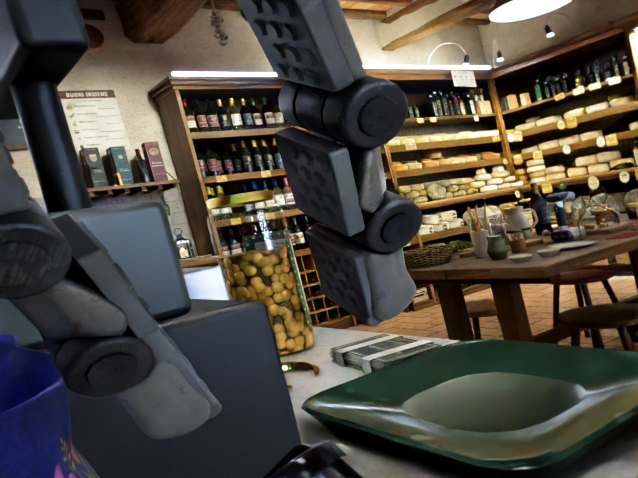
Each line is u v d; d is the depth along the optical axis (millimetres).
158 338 97
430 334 3894
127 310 85
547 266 1791
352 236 108
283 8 78
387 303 114
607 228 2414
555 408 315
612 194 5083
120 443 247
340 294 120
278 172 4334
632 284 4450
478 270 1981
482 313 2500
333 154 91
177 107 3976
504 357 408
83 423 240
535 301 4405
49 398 123
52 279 75
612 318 2030
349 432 329
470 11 4775
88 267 78
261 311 290
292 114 99
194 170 4001
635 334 2988
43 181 302
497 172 5634
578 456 255
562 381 354
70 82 3915
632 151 5242
